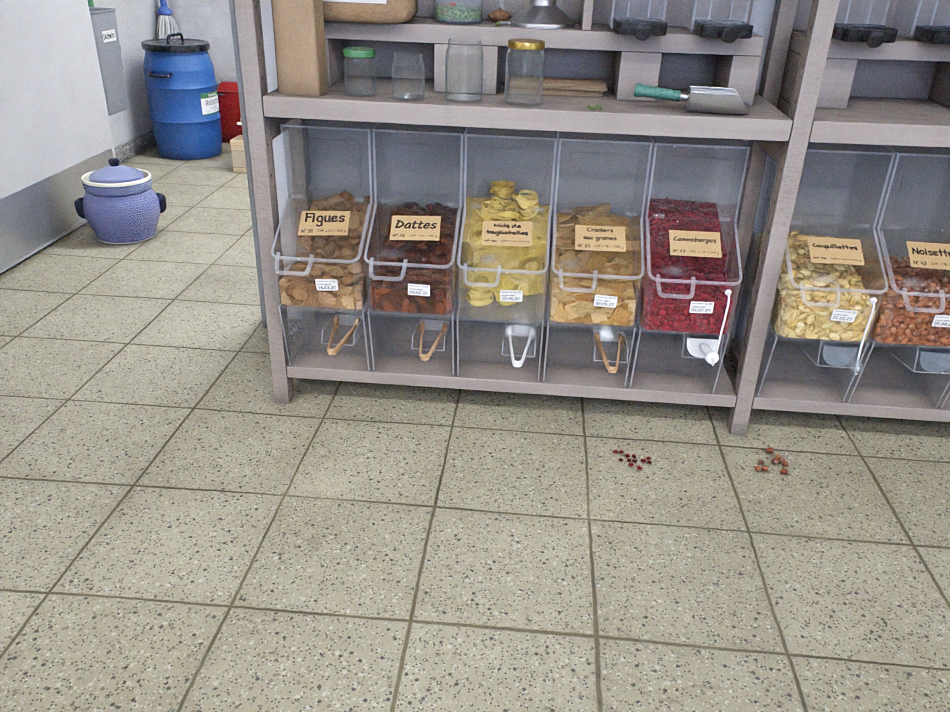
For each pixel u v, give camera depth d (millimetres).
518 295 1708
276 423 1862
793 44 1728
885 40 1554
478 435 1843
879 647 1325
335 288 1735
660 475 1727
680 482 1707
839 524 1601
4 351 2133
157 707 1182
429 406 1949
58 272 2620
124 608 1348
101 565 1437
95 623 1319
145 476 1670
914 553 1533
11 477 1655
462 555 1485
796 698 1230
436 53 1693
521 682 1237
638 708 1203
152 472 1682
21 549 1468
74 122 2921
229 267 2707
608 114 1583
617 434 1865
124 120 3852
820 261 1676
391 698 1205
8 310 2355
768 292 1719
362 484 1666
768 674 1268
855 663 1294
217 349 2179
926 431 1920
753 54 1645
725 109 1575
